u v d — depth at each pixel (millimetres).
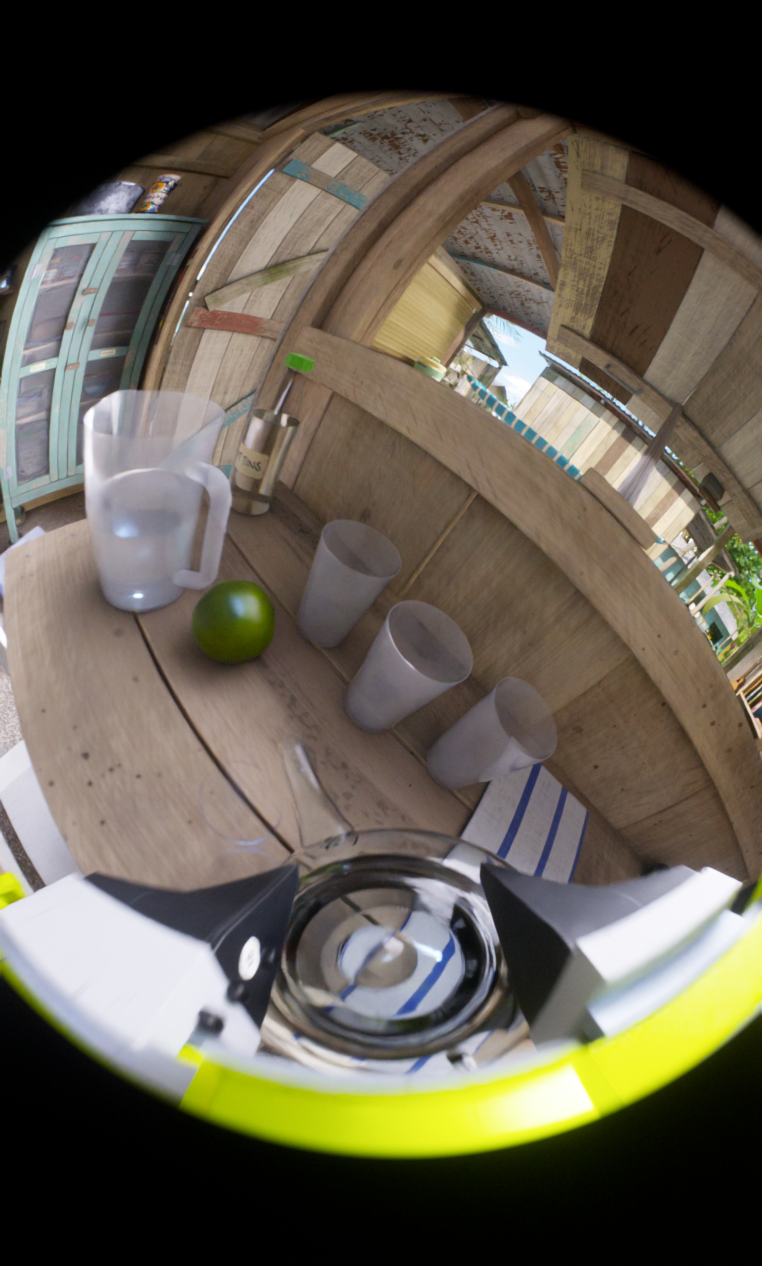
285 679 286
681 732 278
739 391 236
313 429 433
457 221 174
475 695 401
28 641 143
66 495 998
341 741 275
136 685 201
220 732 223
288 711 268
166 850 141
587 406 3012
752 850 170
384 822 243
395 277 250
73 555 214
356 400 341
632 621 262
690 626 224
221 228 303
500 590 369
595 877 284
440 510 375
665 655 248
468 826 269
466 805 292
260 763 225
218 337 769
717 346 201
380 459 392
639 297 264
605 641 314
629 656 301
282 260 598
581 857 300
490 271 1415
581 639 330
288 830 201
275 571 363
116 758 158
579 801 360
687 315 203
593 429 3106
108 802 134
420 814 263
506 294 1731
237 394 1087
